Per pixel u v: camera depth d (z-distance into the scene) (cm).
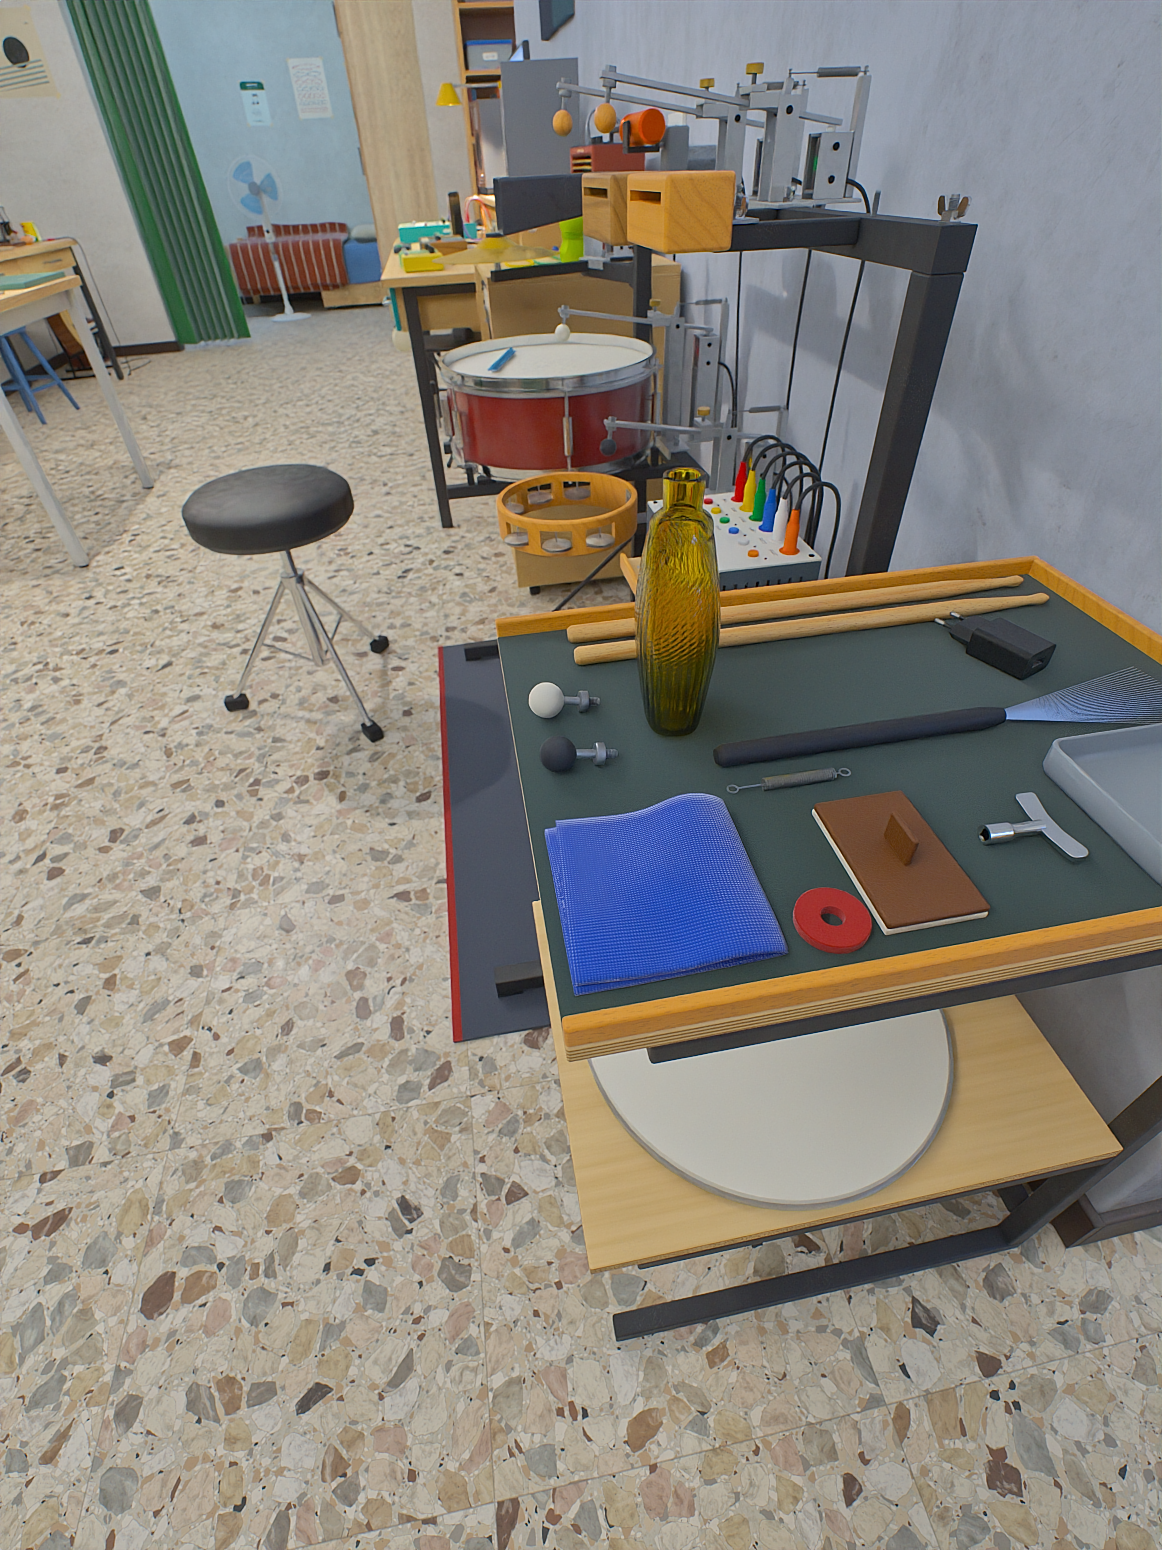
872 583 61.7
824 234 60.9
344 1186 87.9
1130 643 54.5
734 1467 67.3
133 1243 83.8
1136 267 56.7
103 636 197.8
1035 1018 81.5
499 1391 72.4
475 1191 86.9
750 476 80.8
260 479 141.3
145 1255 82.8
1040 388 68.1
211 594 214.9
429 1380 73.2
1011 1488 65.3
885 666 53.3
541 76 178.2
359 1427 70.6
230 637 194.2
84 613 209.0
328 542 241.4
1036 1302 76.0
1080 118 59.4
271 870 128.5
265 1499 66.8
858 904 36.0
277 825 137.3
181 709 168.8
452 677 173.4
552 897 37.9
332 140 649.2
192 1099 96.9
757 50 112.5
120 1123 94.7
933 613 57.2
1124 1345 72.9
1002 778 43.5
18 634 200.9
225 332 529.3
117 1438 70.4
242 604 209.0
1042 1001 80.0
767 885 37.9
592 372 113.4
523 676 54.2
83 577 228.5
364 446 324.2
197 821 139.1
